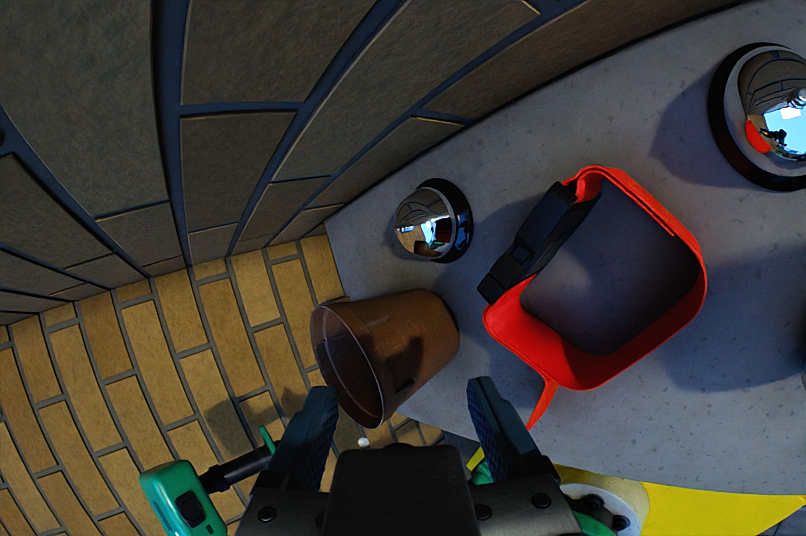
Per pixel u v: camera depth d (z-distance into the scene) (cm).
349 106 16.1
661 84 12.4
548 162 19.9
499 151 22.7
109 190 13.2
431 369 28.7
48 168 8.2
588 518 25.2
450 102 19.2
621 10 9.8
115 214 16.6
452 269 30.2
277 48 9.4
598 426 21.5
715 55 9.2
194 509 19.7
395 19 9.7
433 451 5.6
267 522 5.2
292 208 35.2
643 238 16.3
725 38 8.2
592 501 27.3
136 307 40.6
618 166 16.3
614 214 17.4
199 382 46.0
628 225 16.9
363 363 35.2
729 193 11.3
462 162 25.7
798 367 8.9
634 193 12.2
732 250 11.9
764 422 10.7
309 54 10.4
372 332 24.9
